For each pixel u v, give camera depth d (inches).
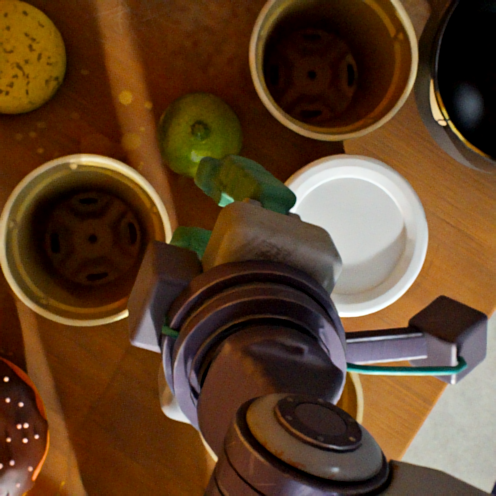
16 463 25.35
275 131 27.30
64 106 26.87
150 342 16.43
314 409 12.95
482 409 63.34
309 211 23.59
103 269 26.98
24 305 26.90
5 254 23.58
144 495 27.23
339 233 23.66
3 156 26.78
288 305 15.30
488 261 27.79
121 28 26.94
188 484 27.31
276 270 15.80
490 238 27.78
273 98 27.16
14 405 25.42
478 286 27.78
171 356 16.11
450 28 26.53
